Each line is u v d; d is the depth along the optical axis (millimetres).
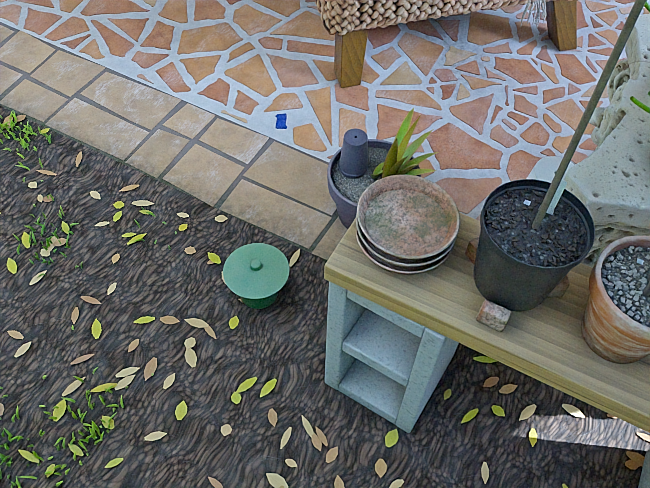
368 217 910
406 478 1168
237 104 1716
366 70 1803
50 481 1154
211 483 1152
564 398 1260
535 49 1869
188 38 1870
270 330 1334
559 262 762
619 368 833
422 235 897
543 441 1211
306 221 1497
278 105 1716
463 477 1170
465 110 1717
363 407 1243
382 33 1897
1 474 1153
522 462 1187
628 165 1006
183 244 1454
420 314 885
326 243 1462
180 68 1796
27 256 1429
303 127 1671
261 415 1230
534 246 770
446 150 1633
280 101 1725
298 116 1696
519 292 807
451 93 1754
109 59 1813
